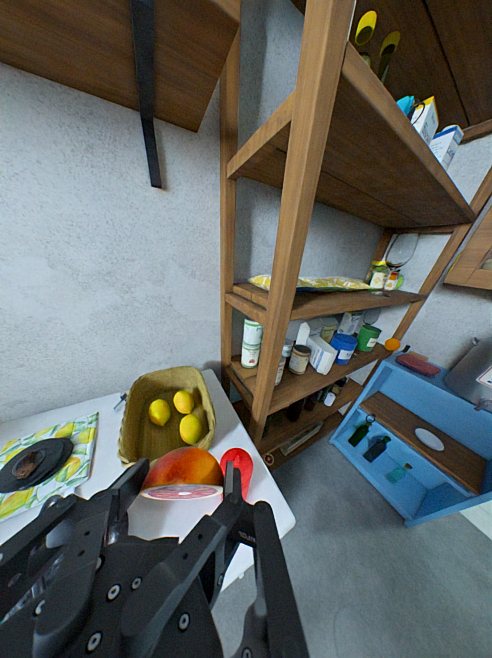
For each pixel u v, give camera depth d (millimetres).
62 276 376
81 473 324
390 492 890
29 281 352
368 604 613
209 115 356
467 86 423
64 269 372
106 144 309
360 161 321
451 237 647
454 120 529
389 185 402
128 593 53
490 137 538
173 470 113
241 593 629
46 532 72
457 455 695
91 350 486
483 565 702
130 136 319
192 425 394
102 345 495
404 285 861
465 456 691
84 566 55
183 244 469
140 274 454
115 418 452
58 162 293
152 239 428
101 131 298
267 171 398
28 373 433
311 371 691
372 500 922
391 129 235
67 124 276
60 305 400
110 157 321
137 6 158
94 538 65
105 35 190
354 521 840
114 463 353
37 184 293
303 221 239
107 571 59
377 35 347
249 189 475
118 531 232
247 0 294
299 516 854
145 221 402
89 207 342
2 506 268
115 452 374
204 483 112
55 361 452
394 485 921
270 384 423
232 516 83
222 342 669
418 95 465
